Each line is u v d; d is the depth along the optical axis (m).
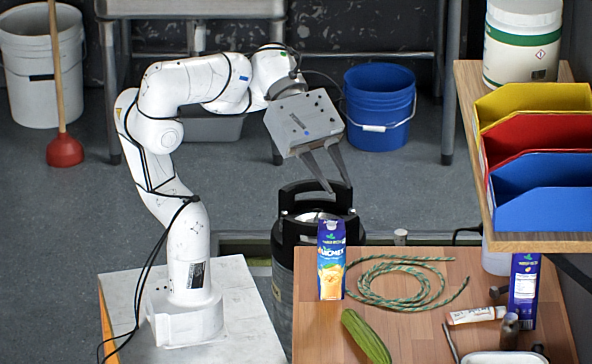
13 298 4.321
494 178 2.238
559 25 2.506
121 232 4.636
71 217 4.716
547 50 2.506
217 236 4.600
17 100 5.216
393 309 2.693
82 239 4.602
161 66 2.545
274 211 4.740
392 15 5.359
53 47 4.831
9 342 4.131
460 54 5.433
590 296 2.453
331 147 2.611
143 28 5.399
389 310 2.691
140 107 2.569
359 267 2.815
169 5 4.680
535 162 2.223
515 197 2.243
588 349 2.467
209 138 5.134
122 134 2.695
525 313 2.609
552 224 2.158
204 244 2.730
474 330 2.634
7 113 5.349
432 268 2.800
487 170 2.245
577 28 2.573
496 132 2.340
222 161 5.027
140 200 4.806
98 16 4.728
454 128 4.924
